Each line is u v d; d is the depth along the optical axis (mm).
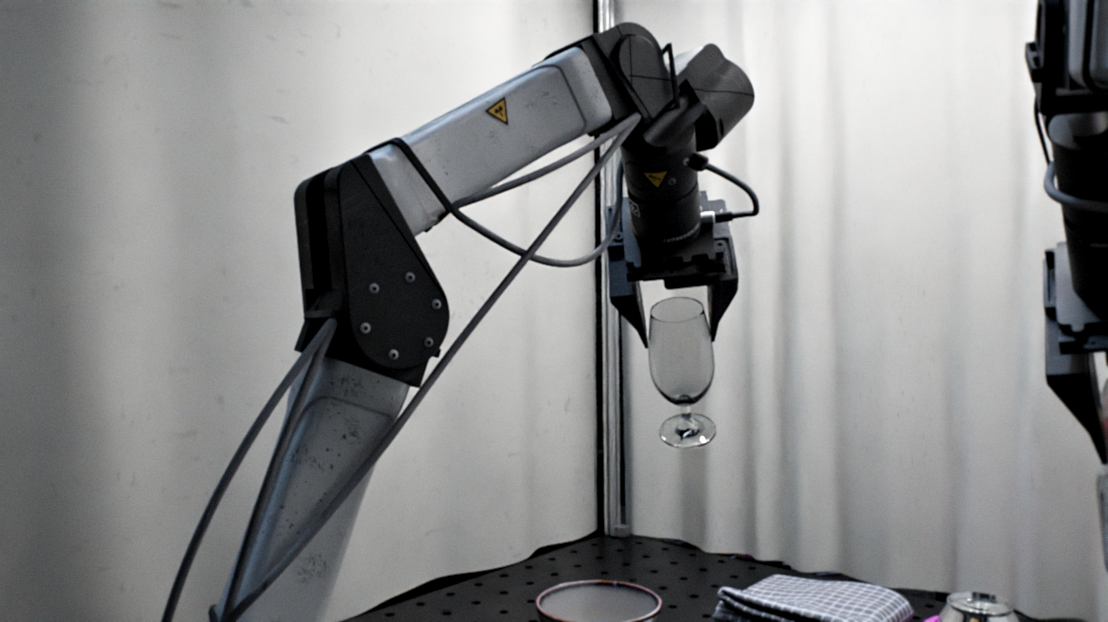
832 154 1194
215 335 951
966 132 1065
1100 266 447
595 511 1458
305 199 531
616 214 657
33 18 805
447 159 537
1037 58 409
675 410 1397
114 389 857
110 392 853
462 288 1228
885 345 1137
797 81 1220
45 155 812
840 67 1174
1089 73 346
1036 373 1010
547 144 577
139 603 877
